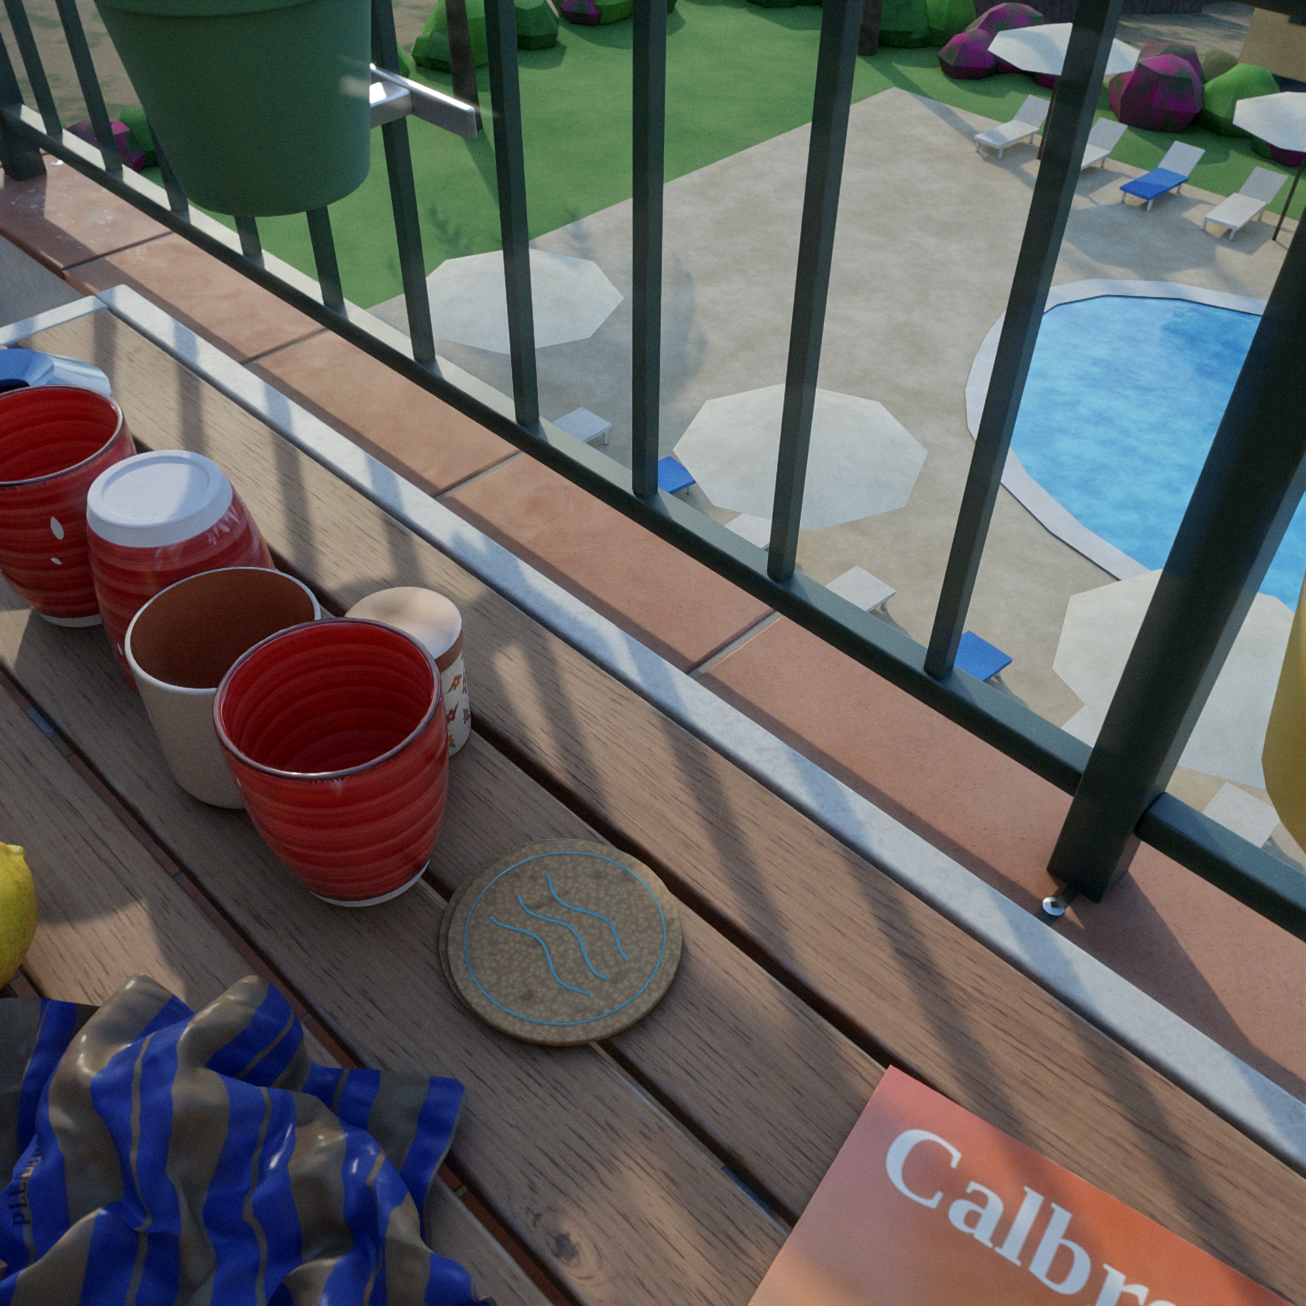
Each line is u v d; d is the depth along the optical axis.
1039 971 0.503
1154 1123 0.457
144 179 1.094
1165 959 0.625
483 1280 0.415
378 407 0.972
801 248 0.583
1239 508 0.479
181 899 0.521
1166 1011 0.491
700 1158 0.445
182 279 1.115
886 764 0.716
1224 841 0.588
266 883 0.527
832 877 0.533
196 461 0.574
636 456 0.757
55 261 1.136
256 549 0.584
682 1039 0.478
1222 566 0.497
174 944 0.505
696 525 0.755
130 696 0.604
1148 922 0.641
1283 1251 0.425
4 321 1.341
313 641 0.500
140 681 0.506
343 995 0.490
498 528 0.866
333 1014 0.484
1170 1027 0.486
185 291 1.099
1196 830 0.592
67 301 1.164
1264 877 0.573
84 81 1.051
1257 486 0.470
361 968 0.498
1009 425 0.556
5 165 1.257
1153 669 0.547
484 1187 0.437
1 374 0.714
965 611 0.637
